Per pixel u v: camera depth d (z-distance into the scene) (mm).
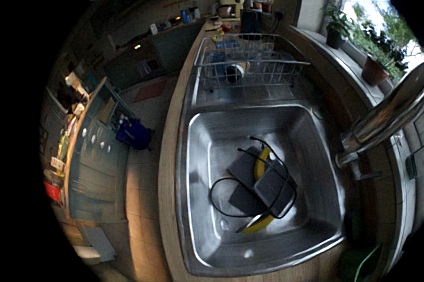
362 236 161
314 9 320
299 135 450
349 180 259
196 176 334
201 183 360
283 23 535
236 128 468
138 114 1546
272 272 162
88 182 459
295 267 163
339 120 346
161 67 1773
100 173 654
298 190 414
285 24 519
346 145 92
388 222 91
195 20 1295
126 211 881
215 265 179
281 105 385
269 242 284
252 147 486
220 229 353
